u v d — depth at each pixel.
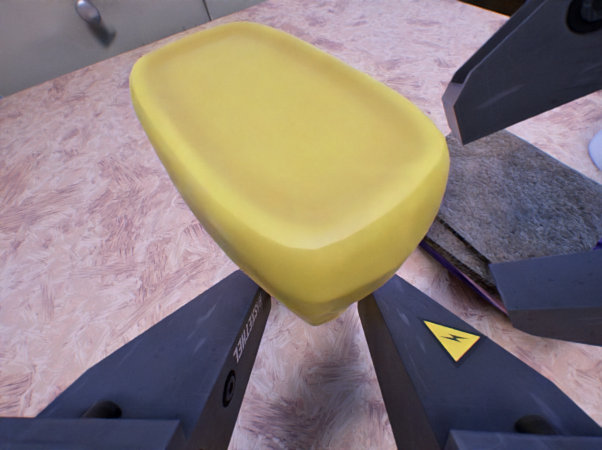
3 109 0.293
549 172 0.157
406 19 0.366
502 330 0.145
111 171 0.229
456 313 0.151
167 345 0.060
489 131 0.051
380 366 0.072
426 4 0.391
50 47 0.353
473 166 0.165
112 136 0.256
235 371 0.062
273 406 0.132
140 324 0.157
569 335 0.074
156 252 0.183
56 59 0.365
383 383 0.069
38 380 0.143
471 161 0.168
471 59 0.060
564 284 0.074
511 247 0.134
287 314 0.156
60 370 0.145
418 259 0.171
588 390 0.129
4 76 0.344
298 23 0.375
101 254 0.184
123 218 0.201
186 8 0.420
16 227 0.201
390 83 0.281
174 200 0.208
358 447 0.122
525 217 0.143
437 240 0.146
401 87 0.276
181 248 0.184
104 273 0.176
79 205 0.210
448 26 0.348
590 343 0.072
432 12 0.374
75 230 0.197
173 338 0.062
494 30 0.336
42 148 0.251
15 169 0.237
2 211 0.211
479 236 0.139
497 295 0.131
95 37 0.375
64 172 0.232
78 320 0.160
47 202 0.213
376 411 0.129
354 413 0.129
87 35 0.368
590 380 0.131
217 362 0.054
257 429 0.127
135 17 0.388
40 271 0.179
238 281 0.092
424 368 0.053
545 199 0.149
